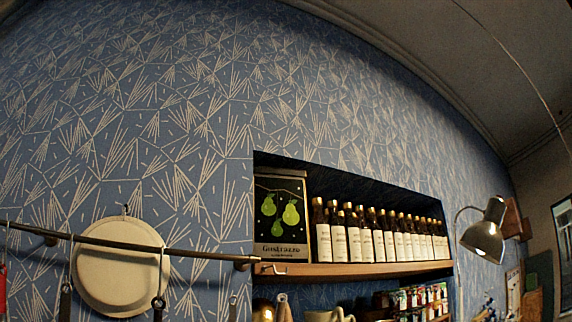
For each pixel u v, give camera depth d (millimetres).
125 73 564
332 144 685
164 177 493
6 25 500
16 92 440
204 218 488
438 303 657
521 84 977
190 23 735
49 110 459
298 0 1057
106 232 387
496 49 862
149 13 706
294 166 653
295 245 533
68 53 536
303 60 833
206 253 400
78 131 467
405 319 586
